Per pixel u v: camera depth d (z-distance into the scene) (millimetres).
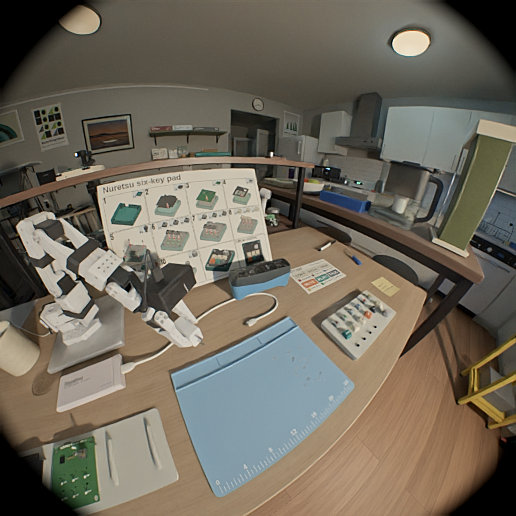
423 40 417
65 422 101
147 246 320
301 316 342
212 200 390
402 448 423
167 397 183
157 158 1815
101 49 551
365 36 622
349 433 549
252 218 453
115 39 518
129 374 198
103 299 310
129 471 87
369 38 629
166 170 2175
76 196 1530
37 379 125
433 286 709
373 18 438
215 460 123
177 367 228
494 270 811
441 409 520
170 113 1745
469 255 367
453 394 565
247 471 115
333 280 452
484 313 906
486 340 810
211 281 405
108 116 1293
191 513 67
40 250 125
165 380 205
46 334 192
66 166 1214
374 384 207
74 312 191
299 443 145
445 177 1312
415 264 1565
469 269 289
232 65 1278
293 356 261
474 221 293
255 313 346
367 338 276
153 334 274
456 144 941
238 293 357
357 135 1957
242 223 438
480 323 968
